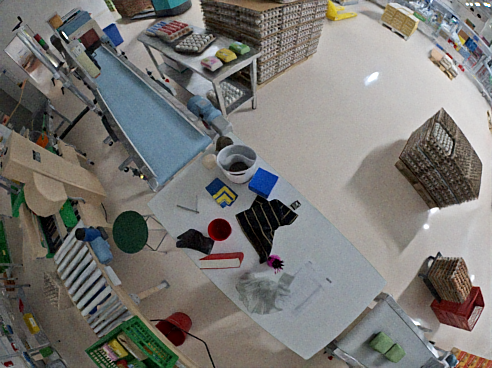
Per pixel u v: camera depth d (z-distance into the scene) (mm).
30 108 1823
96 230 1109
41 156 799
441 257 1202
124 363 728
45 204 699
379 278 735
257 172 841
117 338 778
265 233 815
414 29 2197
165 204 913
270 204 872
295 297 755
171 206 908
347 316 698
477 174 896
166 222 888
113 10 4121
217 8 1252
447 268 1012
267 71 1835
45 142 1376
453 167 1022
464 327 588
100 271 996
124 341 773
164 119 1033
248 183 915
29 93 1887
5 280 1332
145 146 992
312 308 731
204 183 929
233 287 788
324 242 815
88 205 1260
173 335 1307
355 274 757
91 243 1052
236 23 1344
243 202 892
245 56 1242
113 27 2379
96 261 1018
